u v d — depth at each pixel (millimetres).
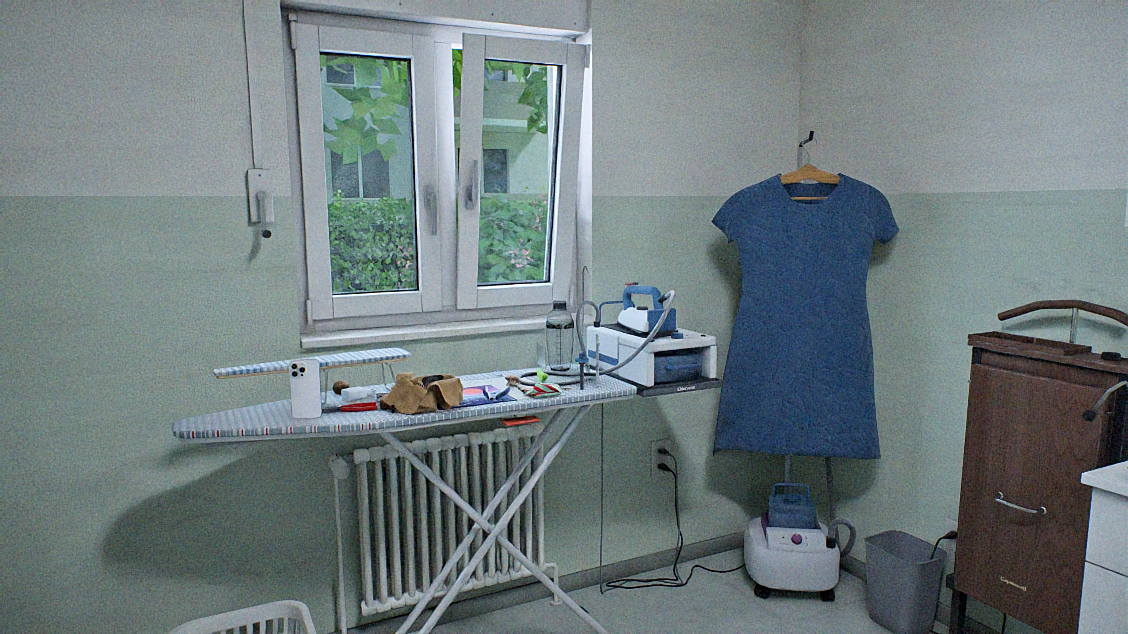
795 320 2634
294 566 2362
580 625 2591
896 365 2692
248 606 2315
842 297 2598
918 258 2579
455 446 2465
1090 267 2093
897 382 2693
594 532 2848
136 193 2040
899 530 2732
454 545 2490
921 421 2616
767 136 2967
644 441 2896
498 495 2289
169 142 2059
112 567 2134
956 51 2400
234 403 2221
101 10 1952
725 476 3100
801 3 2955
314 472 2351
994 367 2137
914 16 2525
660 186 2777
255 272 2200
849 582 2873
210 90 2087
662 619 2625
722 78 2837
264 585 2329
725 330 3000
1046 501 2022
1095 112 2053
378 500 2355
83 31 1941
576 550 2823
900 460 2706
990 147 2323
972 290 2411
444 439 2447
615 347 2347
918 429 2629
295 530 2349
